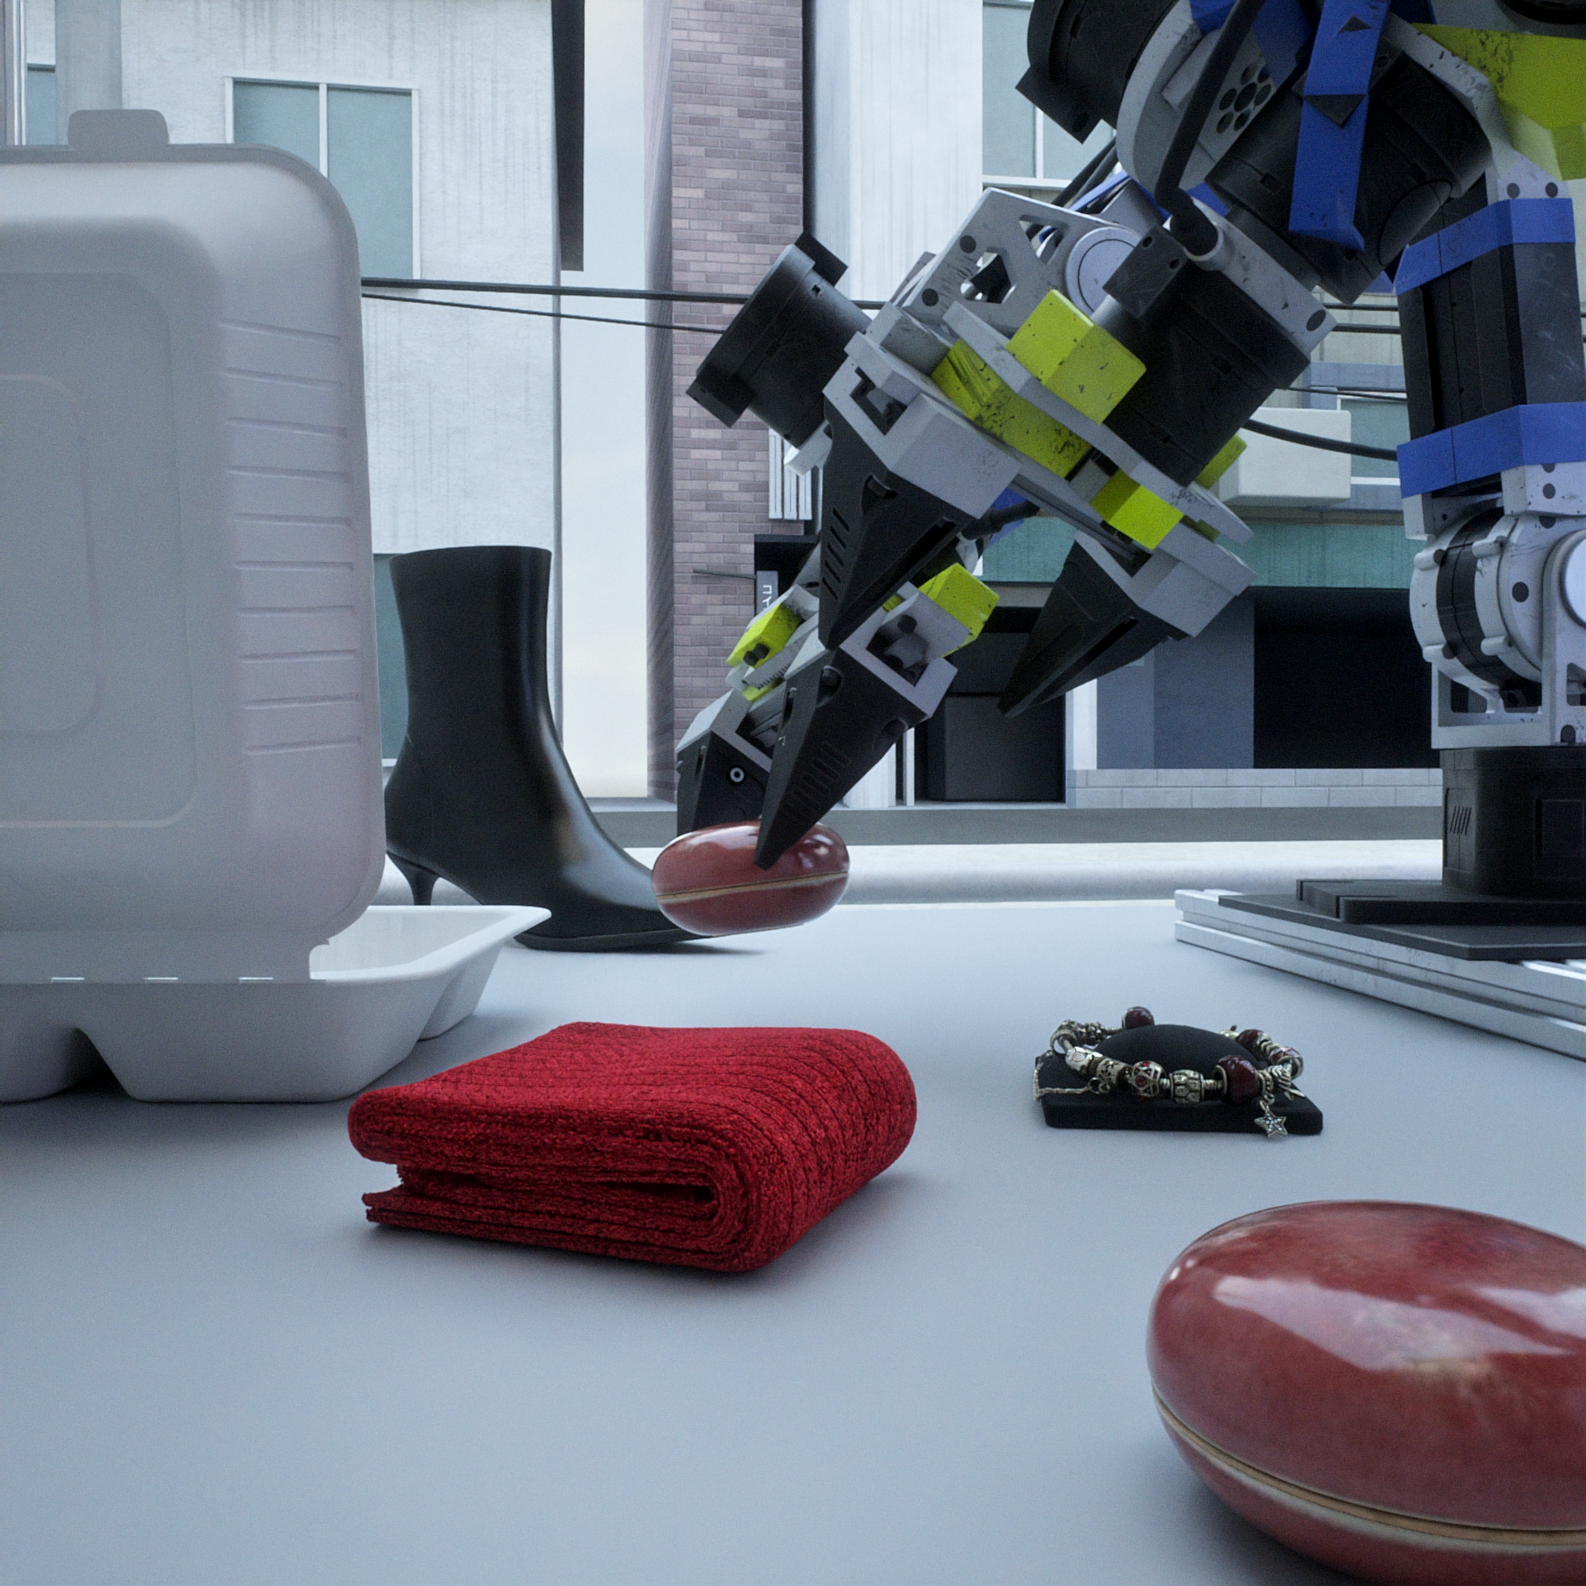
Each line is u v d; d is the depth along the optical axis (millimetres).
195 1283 288
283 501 374
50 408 359
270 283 366
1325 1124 416
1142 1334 261
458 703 861
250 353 363
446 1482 207
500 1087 325
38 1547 190
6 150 379
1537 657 624
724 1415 228
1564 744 625
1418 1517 164
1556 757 625
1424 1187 353
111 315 357
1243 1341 180
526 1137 298
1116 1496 203
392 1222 320
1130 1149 389
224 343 357
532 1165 301
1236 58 413
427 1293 282
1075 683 519
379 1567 185
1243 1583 181
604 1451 216
